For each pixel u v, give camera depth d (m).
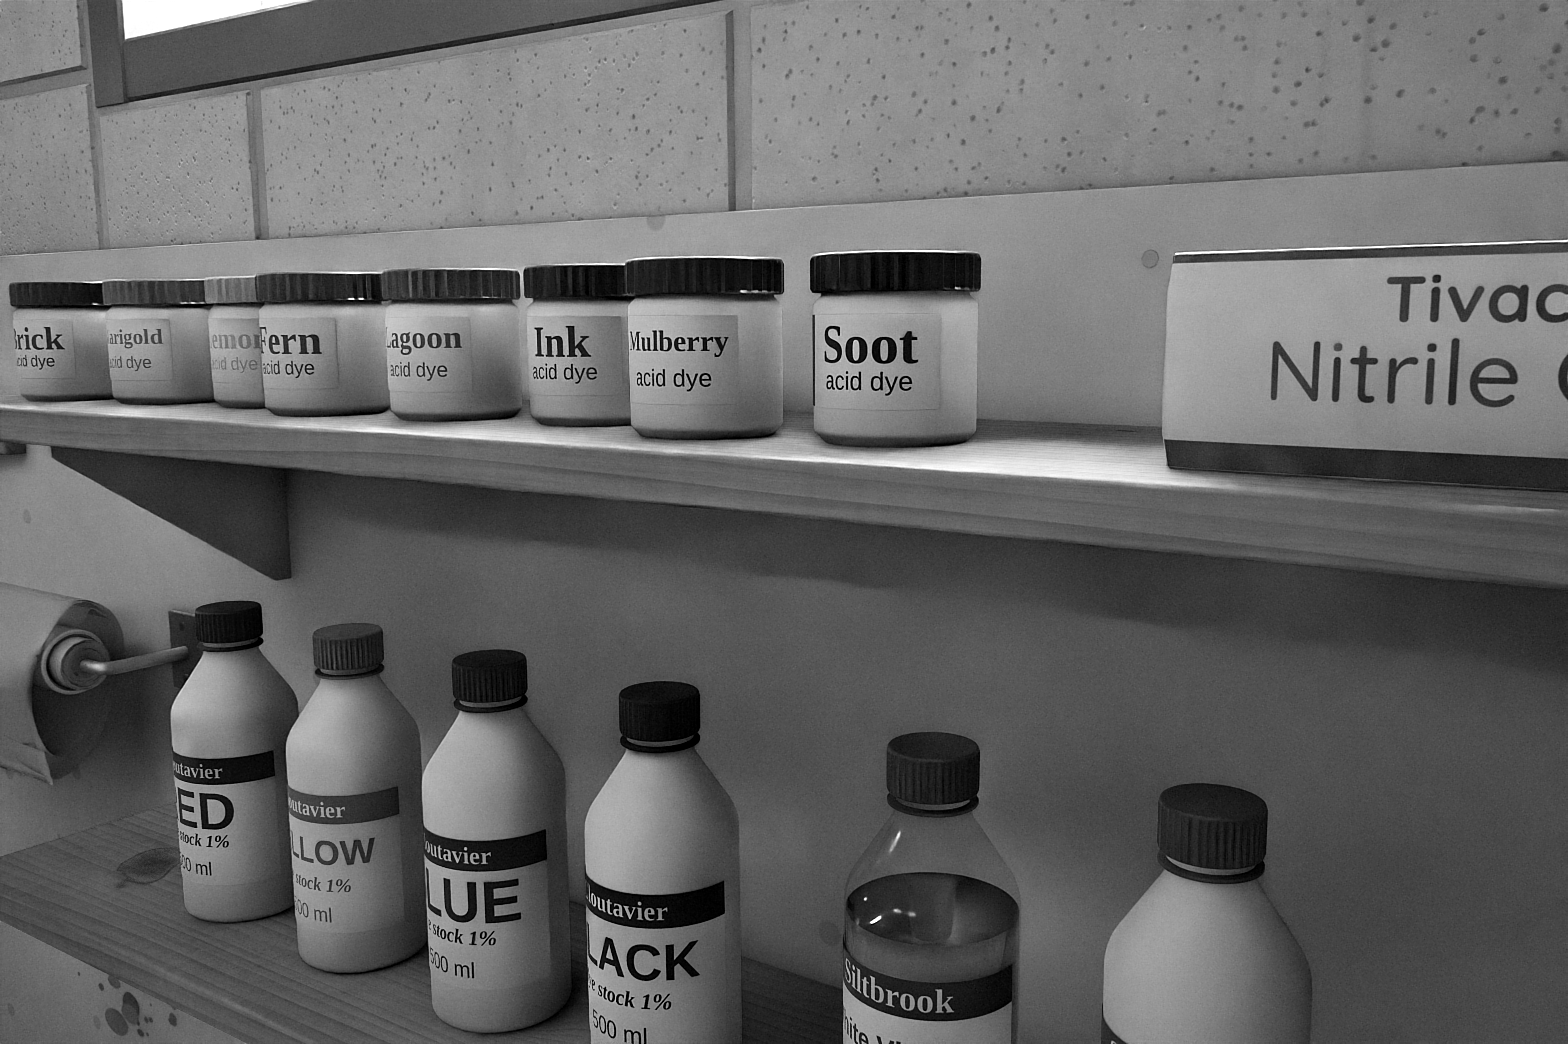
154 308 0.771
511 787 0.658
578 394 0.597
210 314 0.745
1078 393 0.603
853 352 0.496
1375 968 0.560
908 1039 0.520
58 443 0.739
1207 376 0.412
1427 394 0.378
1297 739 0.567
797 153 0.678
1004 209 0.613
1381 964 0.558
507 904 0.663
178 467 0.878
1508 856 0.526
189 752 0.785
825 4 0.658
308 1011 0.699
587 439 0.542
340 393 0.676
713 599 0.737
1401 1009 0.556
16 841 1.241
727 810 0.616
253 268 0.934
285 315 0.668
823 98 0.665
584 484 0.519
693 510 0.737
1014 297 0.615
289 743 0.732
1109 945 0.489
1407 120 0.519
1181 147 0.569
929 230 0.635
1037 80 0.602
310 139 0.891
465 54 0.804
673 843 0.593
